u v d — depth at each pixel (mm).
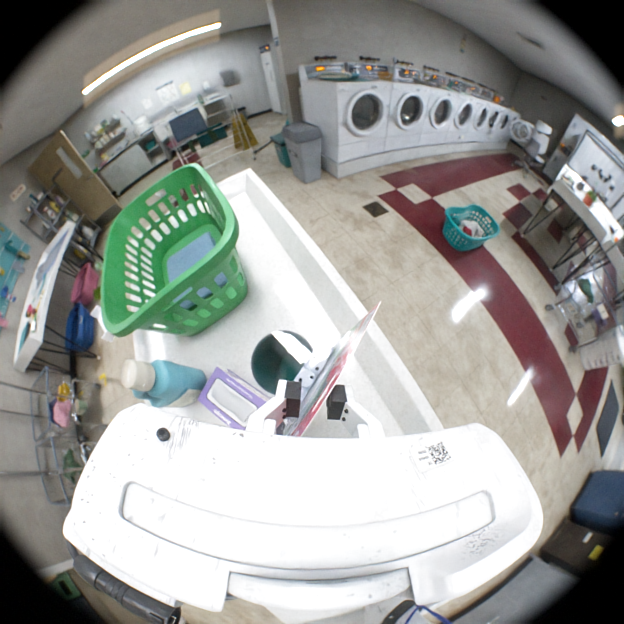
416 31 889
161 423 67
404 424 411
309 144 1629
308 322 557
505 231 1623
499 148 2655
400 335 1327
